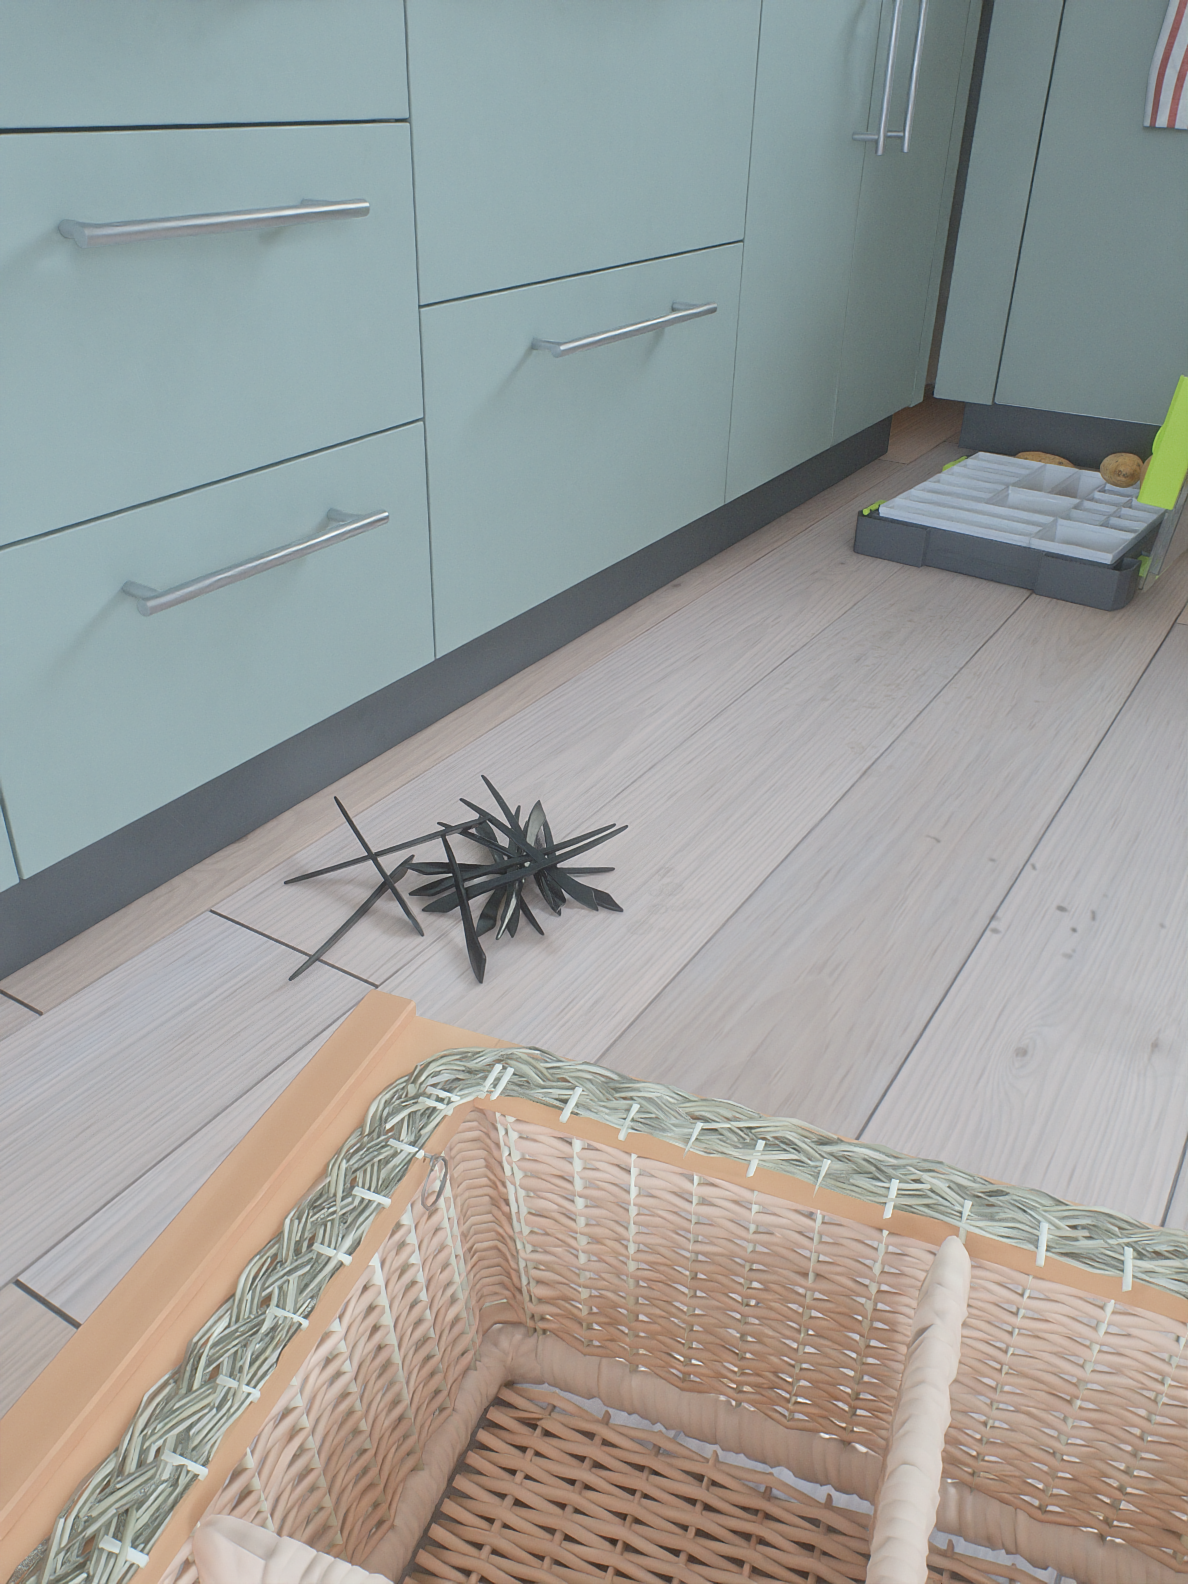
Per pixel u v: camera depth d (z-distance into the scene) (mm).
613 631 1534
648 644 1501
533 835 1068
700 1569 563
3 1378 654
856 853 1107
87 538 827
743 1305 574
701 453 1539
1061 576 1636
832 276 1724
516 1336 639
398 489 1078
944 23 1808
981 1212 504
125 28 752
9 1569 382
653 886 1056
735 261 1476
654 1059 872
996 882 1071
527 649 1420
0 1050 868
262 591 975
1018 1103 841
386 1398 545
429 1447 587
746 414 1616
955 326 2158
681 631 1538
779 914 1024
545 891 981
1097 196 1968
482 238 1080
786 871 1080
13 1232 735
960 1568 562
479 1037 593
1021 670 1455
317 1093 546
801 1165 523
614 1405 624
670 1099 555
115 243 739
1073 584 1631
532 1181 592
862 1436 583
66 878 955
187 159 812
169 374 846
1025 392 2141
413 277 1021
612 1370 625
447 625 1193
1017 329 2107
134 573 867
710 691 1391
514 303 1142
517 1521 575
